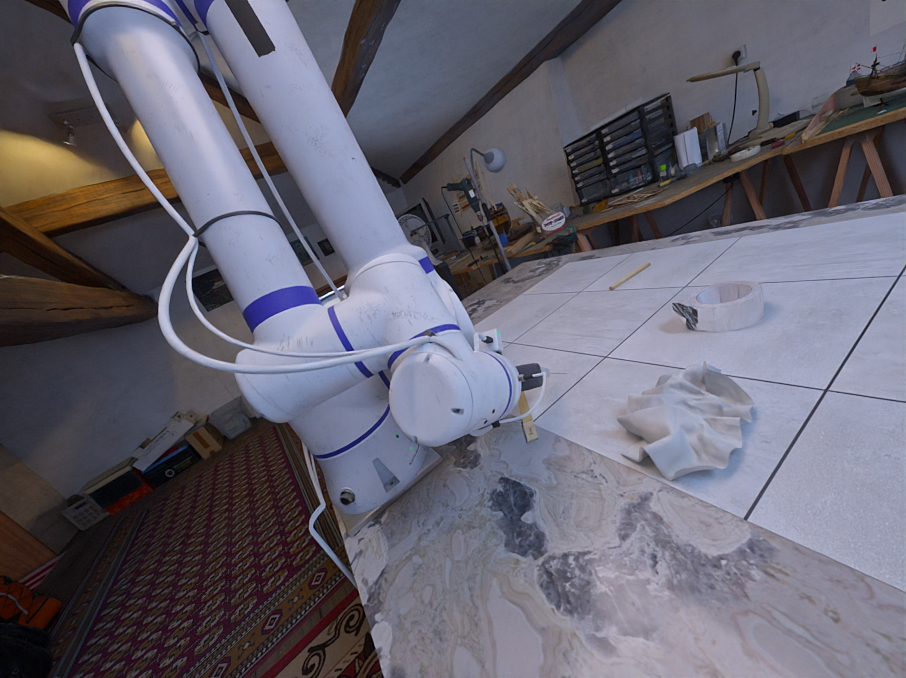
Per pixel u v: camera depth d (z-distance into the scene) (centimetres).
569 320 91.9
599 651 29.3
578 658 29.5
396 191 521.5
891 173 181.6
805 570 28.3
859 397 39.0
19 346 336.0
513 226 330.8
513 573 38.3
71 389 356.2
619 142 222.0
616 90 255.2
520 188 334.2
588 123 282.8
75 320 192.4
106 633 183.3
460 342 38.3
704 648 26.8
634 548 35.2
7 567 297.8
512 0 212.2
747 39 194.2
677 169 198.4
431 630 36.8
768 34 187.7
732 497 35.4
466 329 56.0
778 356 49.4
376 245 52.3
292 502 216.8
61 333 200.4
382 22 197.2
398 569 45.5
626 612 30.9
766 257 76.0
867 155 135.7
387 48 231.3
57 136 215.5
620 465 44.7
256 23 44.3
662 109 229.4
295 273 40.4
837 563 27.9
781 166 210.8
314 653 122.0
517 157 322.2
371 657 112.1
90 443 366.4
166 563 218.5
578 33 242.5
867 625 24.5
